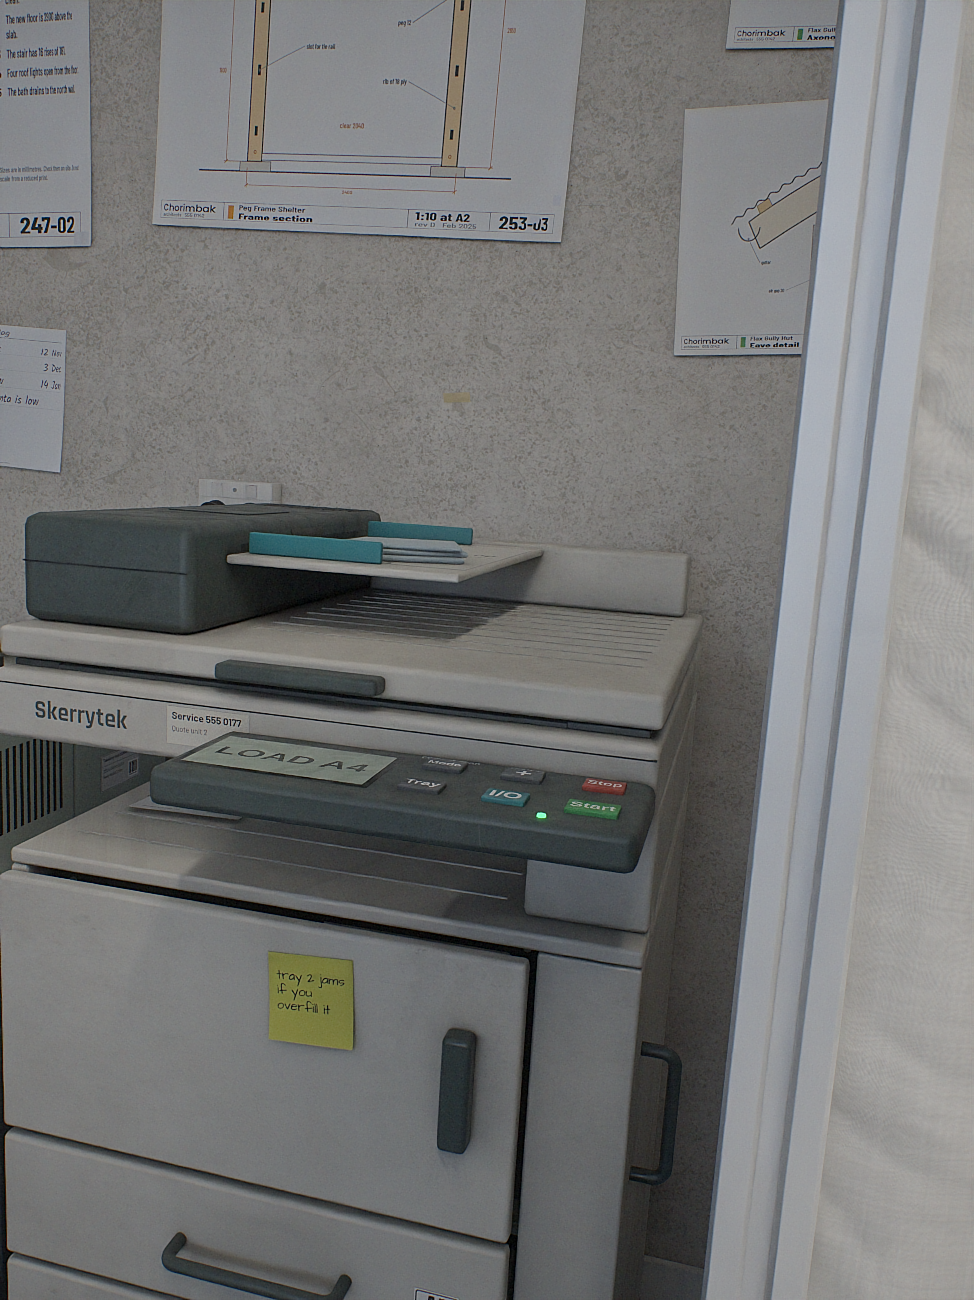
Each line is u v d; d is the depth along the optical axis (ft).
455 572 3.023
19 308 5.231
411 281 4.719
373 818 2.341
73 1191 3.240
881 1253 1.120
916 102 0.851
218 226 4.886
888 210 0.888
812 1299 1.156
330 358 4.868
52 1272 3.316
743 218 4.329
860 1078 1.103
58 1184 3.251
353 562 3.140
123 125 4.949
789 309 4.331
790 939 1.003
